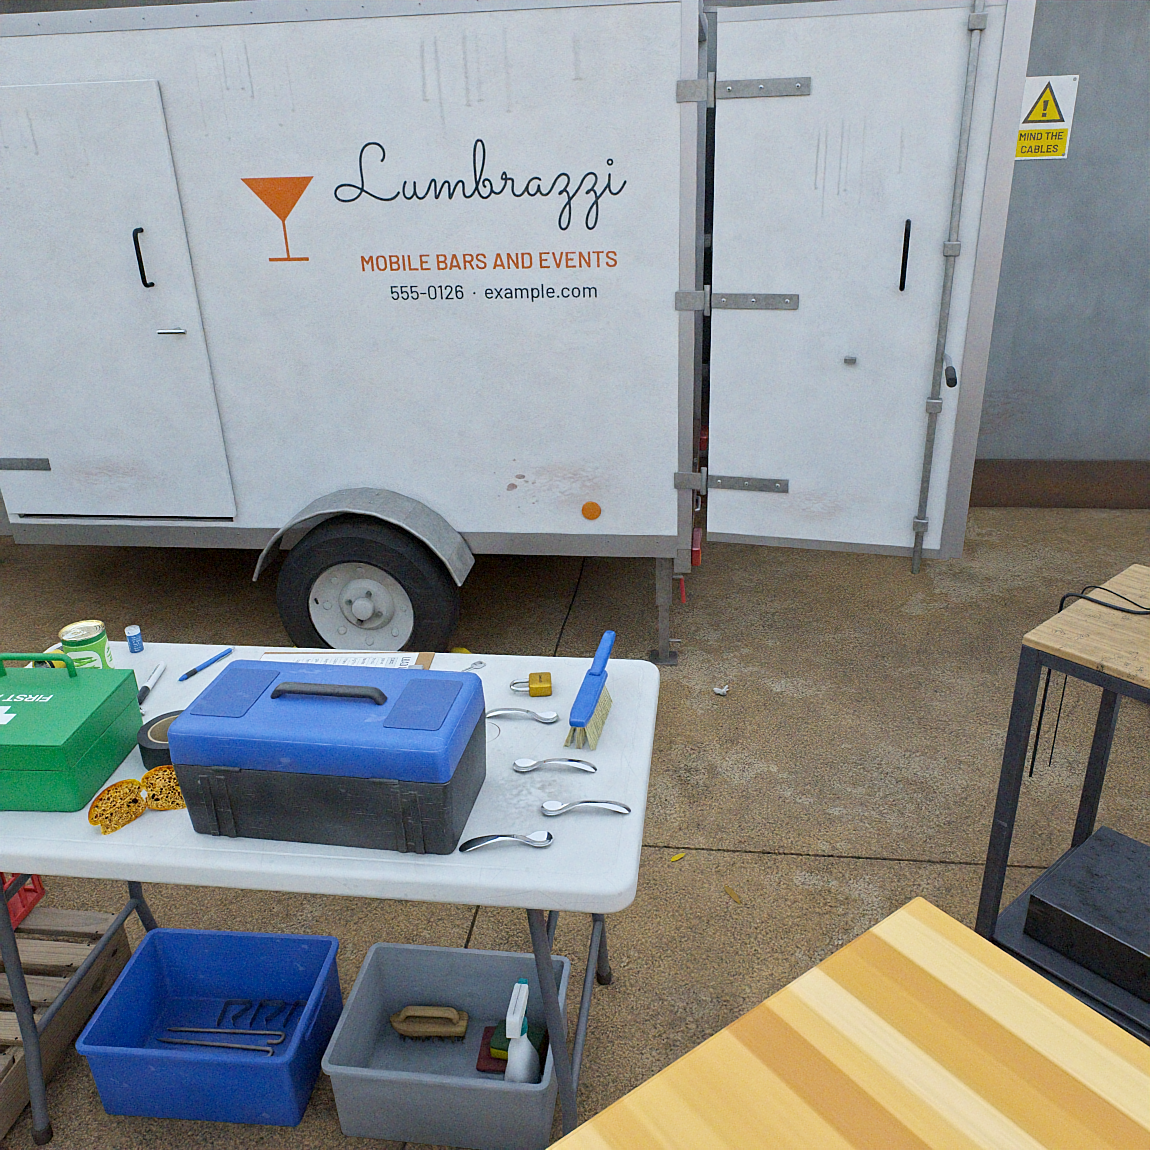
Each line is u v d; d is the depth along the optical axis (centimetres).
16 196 290.1
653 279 278.8
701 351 421.0
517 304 286.5
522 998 175.5
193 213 288.2
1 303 304.2
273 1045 201.0
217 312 299.3
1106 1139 79.3
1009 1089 83.6
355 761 134.2
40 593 404.0
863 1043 88.2
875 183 255.4
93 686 160.6
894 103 247.1
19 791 149.7
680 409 292.4
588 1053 197.2
